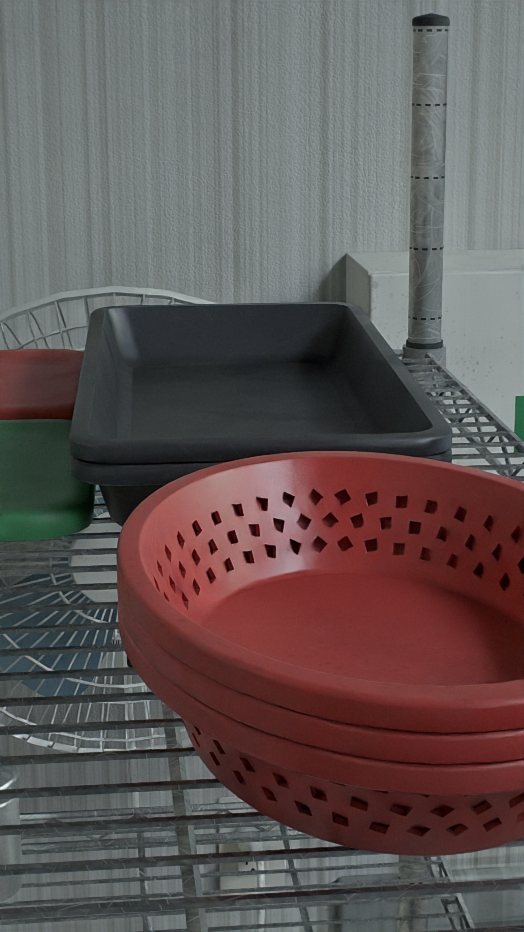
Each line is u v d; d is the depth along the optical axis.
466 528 0.642
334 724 0.441
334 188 1.559
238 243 1.563
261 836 1.306
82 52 1.503
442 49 1.153
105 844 1.294
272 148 1.543
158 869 1.726
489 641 0.587
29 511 0.774
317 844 1.738
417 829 0.473
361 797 0.465
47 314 1.562
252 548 0.651
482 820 0.469
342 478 0.670
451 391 1.090
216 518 0.645
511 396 1.486
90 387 0.862
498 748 0.435
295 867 1.208
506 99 1.554
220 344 1.106
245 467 0.660
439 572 0.646
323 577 0.656
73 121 1.518
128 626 0.527
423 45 1.151
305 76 1.529
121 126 1.524
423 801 0.460
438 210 1.182
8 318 1.330
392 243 1.579
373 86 1.538
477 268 1.470
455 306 1.458
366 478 0.669
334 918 1.763
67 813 1.285
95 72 1.509
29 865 0.477
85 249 1.550
